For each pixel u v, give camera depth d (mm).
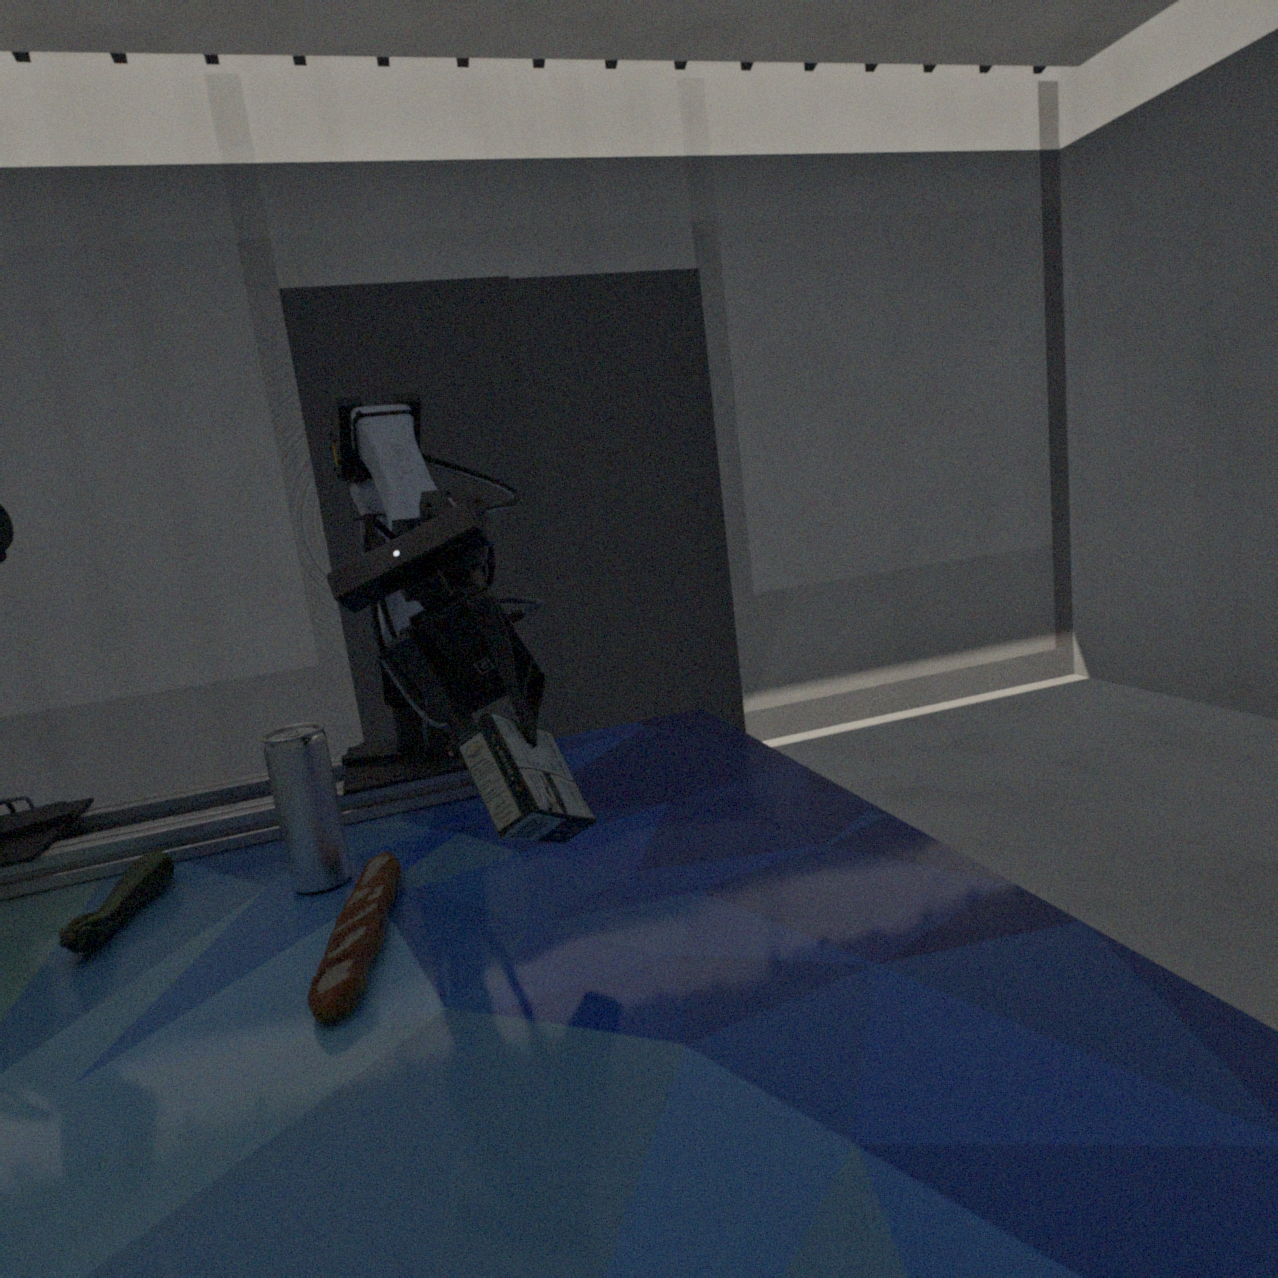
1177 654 3845
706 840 806
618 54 3213
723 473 3753
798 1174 411
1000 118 3892
